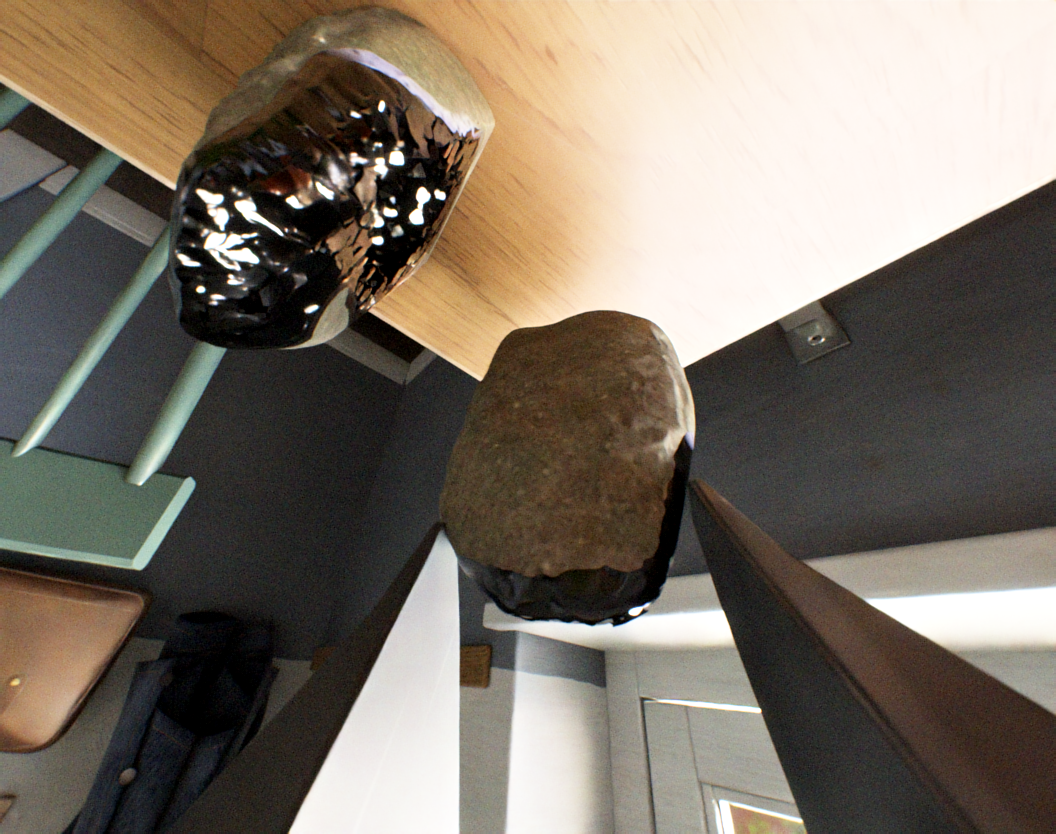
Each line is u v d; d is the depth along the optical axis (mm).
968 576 184
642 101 124
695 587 276
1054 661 254
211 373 363
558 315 196
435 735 77
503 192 151
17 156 831
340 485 1014
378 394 1208
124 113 142
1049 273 230
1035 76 111
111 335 345
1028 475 202
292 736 55
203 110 139
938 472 228
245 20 118
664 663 436
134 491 313
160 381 847
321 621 862
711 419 359
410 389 1223
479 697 425
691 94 122
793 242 155
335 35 83
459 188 144
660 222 154
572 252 168
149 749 523
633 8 108
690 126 128
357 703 59
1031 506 197
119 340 828
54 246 821
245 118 63
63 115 145
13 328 728
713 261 165
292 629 822
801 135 127
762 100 121
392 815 61
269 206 61
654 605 292
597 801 405
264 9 116
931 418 241
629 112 127
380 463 1112
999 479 209
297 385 1047
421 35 106
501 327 206
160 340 879
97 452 735
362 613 753
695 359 213
